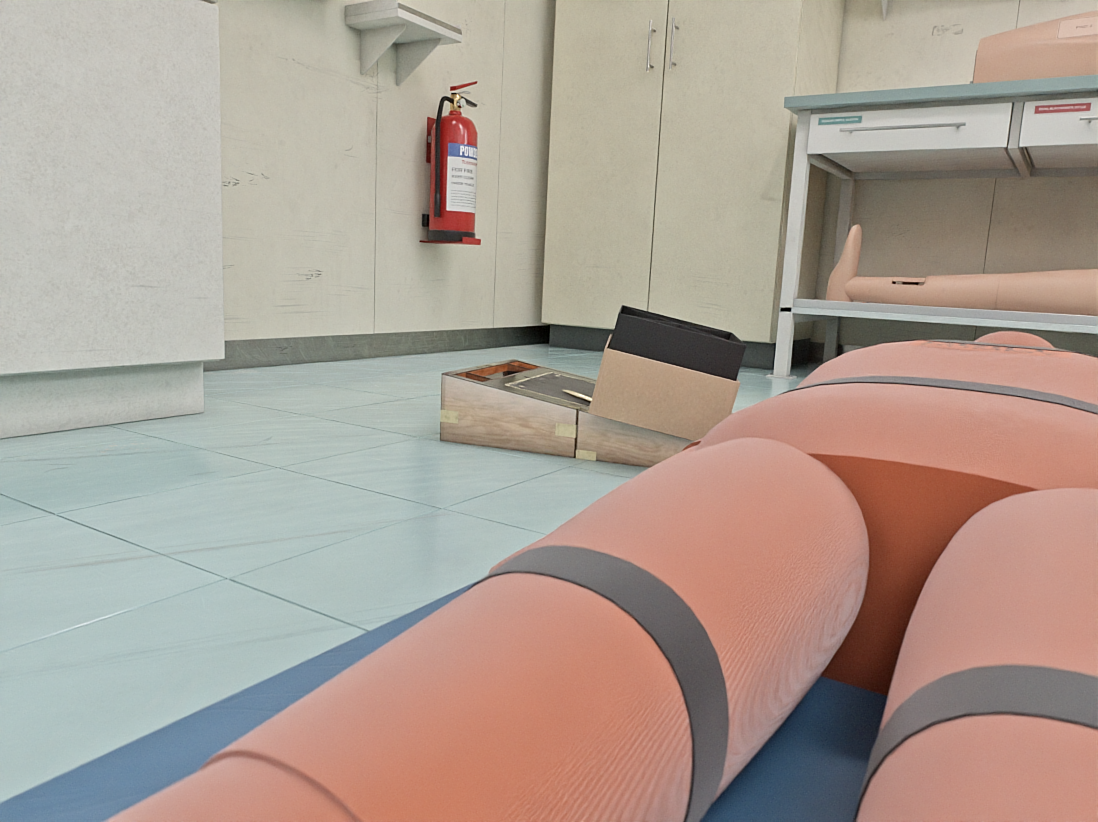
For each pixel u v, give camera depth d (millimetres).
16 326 1161
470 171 2540
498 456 1269
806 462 511
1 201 1124
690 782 311
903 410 545
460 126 2499
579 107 2969
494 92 2856
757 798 409
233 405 1595
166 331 1353
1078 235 2623
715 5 2662
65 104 1177
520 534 898
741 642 349
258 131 2082
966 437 507
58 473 1051
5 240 1135
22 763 457
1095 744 231
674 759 298
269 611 670
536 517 964
